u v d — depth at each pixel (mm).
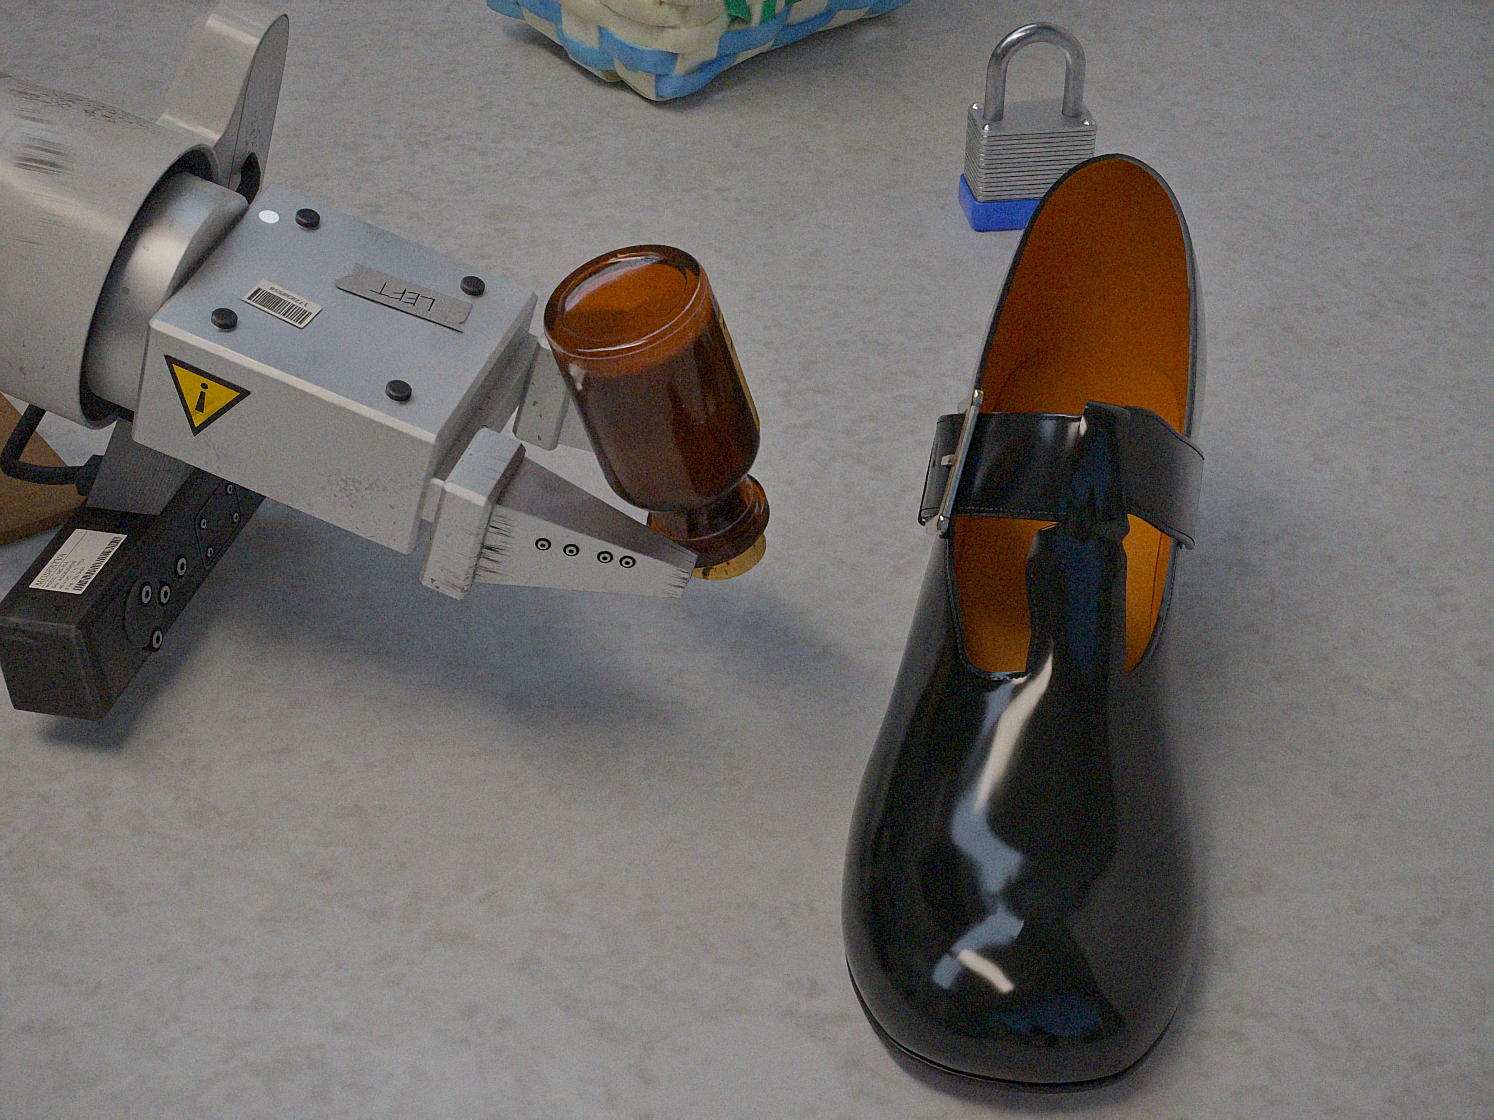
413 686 696
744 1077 585
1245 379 829
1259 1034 598
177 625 715
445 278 655
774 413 808
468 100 981
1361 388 826
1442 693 701
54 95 640
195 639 710
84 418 643
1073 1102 580
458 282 655
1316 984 611
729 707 691
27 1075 580
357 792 661
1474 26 1054
